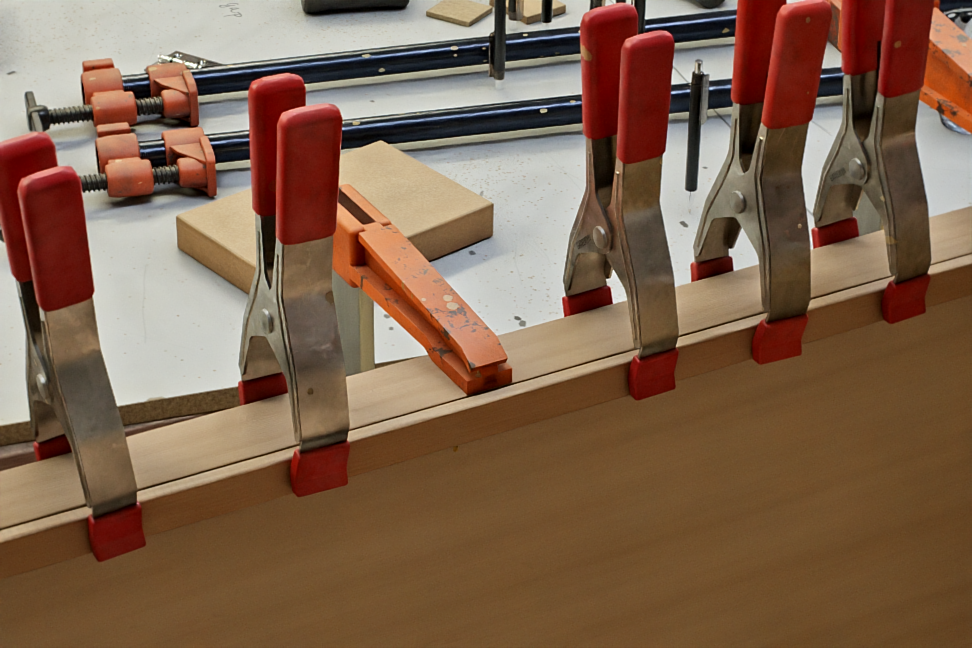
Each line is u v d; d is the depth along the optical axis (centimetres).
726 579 120.7
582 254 110.7
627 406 112.1
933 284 115.1
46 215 90.8
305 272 98.4
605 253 107.0
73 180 90.7
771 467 118.6
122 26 241.8
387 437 103.2
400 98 228.8
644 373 107.6
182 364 188.7
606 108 104.9
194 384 186.3
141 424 185.0
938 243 117.3
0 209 93.4
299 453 100.3
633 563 117.0
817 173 217.0
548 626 116.2
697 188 209.0
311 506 105.7
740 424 116.2
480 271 201.5
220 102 227.6
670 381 108.7
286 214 96.2
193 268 201.3
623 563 116.7
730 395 115.0
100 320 194.2
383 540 108.6
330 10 245.7
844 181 113.8
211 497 100.1
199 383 186.5
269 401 104.8
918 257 112.5
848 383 118.5
